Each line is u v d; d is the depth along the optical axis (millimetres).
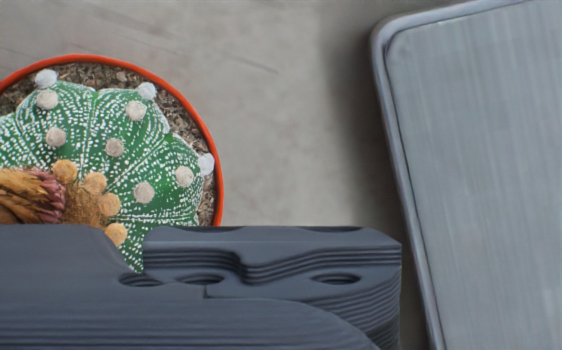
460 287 232
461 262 231
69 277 71
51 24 243
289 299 72
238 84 246
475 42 222
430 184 228
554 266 231
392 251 79
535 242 230
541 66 223
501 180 228
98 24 243
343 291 73
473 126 226
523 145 226
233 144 248
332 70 245
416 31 222
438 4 239
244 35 243
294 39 244
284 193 250
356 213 251
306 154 249
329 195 250
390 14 242
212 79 245
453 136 226
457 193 228
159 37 244
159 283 73
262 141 248
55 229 84
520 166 227
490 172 227
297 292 73
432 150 226
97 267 73
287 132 248
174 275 77
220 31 243
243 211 251
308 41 244
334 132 248
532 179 228
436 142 226
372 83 245
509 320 234
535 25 221
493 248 231
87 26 243
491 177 228
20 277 71
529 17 221
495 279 232
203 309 65
